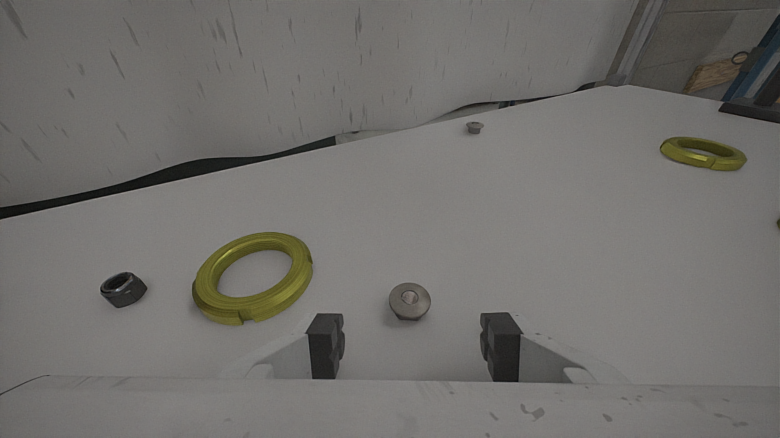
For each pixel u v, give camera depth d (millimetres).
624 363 118
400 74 300
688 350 122
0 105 182
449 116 3217
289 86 263
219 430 51
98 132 216
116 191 374
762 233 183
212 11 208
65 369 117
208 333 129
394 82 304
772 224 190
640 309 138
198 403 57
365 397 56
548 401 54
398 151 286
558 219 196
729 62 1671
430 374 115
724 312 137
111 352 122
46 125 197
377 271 158
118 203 213
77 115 204
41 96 189
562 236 181
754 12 1540
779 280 152
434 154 280
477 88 408
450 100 376
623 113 380
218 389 61
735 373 114
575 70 443
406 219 196
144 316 136
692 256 167
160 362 119
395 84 305
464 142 303
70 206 211
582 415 50
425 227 189
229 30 217
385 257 167
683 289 148
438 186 231
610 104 413
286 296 136
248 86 242
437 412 52
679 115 372
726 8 1352
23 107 187
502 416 51
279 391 59
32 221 196
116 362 119
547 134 321
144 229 189
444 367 117
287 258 167
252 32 225
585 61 451
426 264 163
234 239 180
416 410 53
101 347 124
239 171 253
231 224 193
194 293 137
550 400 54
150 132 240
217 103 246
